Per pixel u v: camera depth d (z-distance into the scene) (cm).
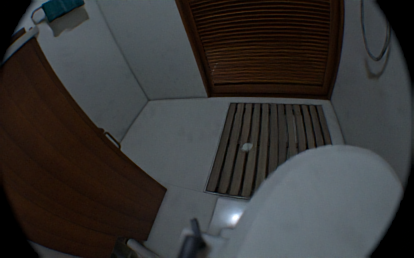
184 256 15.0
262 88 96.7
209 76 102.4
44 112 22.0
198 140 87.7
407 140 13.4
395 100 19.3
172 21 73.5
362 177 12.8
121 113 106.3
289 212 14.7
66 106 27.9
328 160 16.9
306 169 17.5
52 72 22.7
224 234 41.1
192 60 91.6
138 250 40.7
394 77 18.1
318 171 16.6
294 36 63.9
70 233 23.7
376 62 26.6
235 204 52.2
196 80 103.3
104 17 75.9
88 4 60.2
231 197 61.8
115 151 44.0
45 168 21.7
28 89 17.1
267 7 57.7
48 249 14.3
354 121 48.6
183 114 107.0
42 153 21.3
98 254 30.0
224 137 84.3
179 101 119.3
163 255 48.2
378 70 26.5
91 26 69.2
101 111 89.3
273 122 81.6
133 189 50.7
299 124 75.3
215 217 50.7
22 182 14.5
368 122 36.7
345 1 32.3
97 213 34.6
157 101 129.0
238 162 71.7
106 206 38.4
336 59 59.7
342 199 12.6
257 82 95.8
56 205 22.5
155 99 131.2
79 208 29.1
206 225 55.0
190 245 16.0
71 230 24.4
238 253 13.1
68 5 43.2
